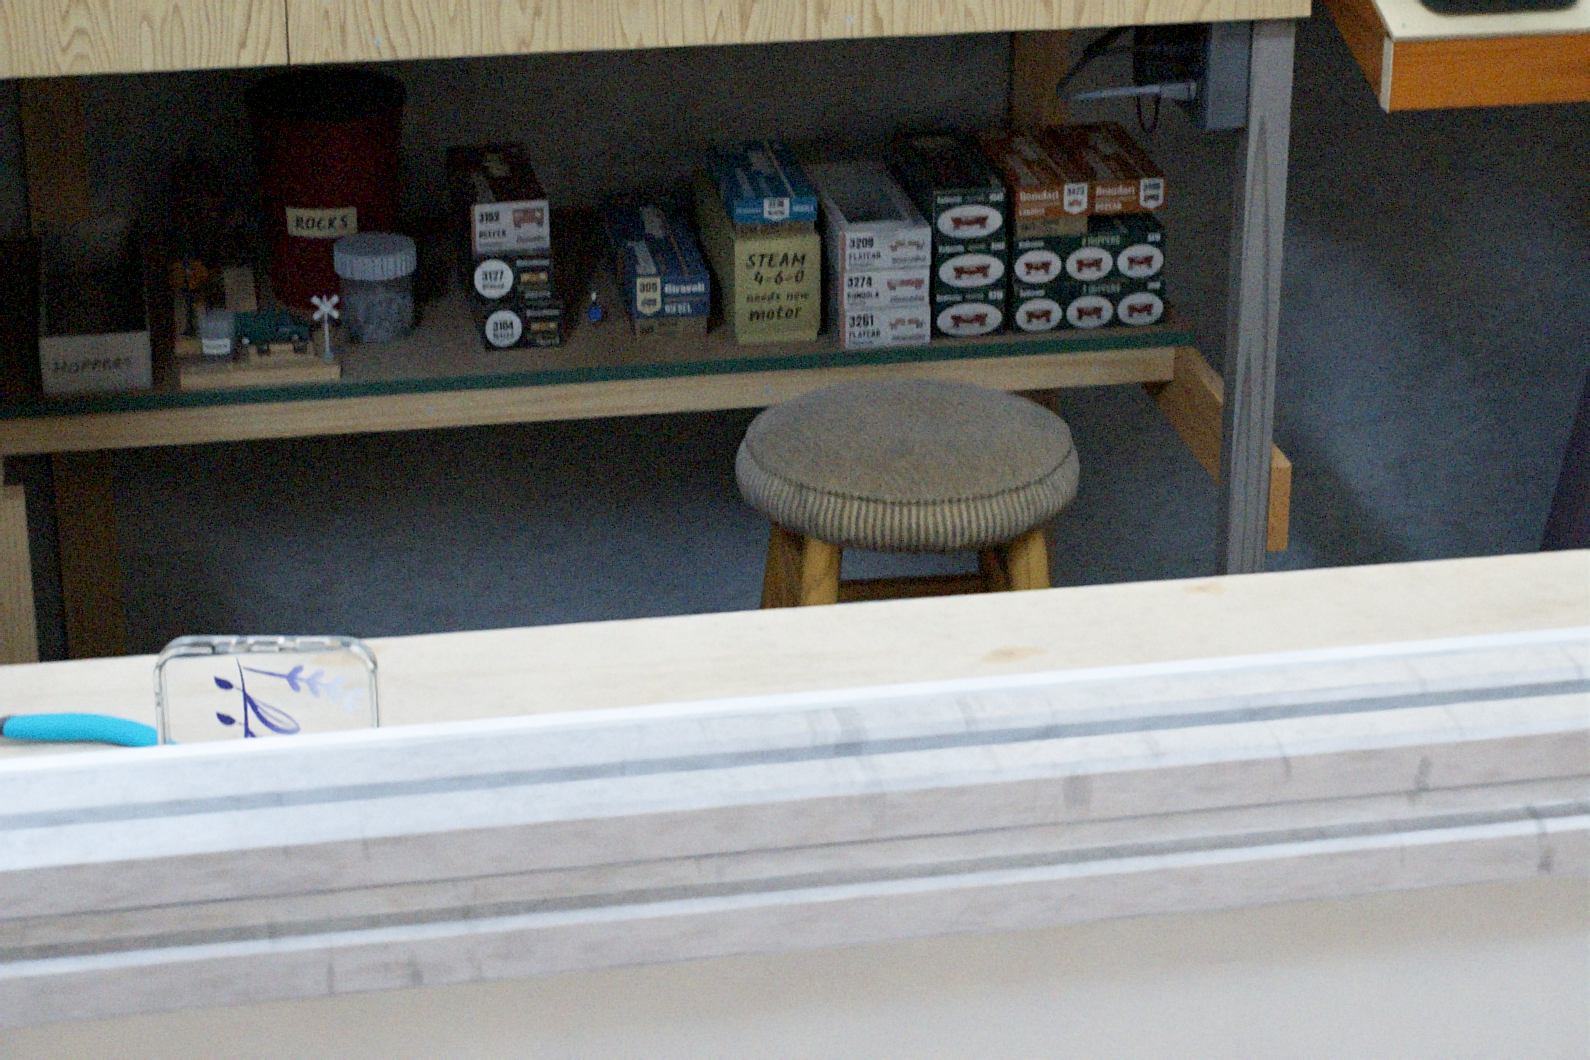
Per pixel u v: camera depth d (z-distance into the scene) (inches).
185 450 156.93
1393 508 168.83
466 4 116.68
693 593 164.01
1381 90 119.53
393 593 161.34
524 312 137.99
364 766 22.51
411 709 64.05
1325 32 158.91
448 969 22.22
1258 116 123.94
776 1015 24.19
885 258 137.76
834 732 22.99
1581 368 167.73
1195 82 124.08
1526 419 168.26
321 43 116.32
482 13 116.89
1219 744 22.81
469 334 140.16
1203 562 168.13
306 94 141.80
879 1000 24.31
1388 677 23.73
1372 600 68.50
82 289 144.70
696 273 138.81
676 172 156.02
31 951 21.81
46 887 21.47
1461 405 167.36
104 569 157.56
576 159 154.98
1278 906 24.64
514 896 22.41
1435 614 67.90
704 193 144.04
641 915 22.34
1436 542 169.95
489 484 160.12
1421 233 163.56
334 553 160.07
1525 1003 25.36
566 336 139.96
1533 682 23.80
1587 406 160.98
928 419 130.04
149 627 159.86
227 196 152.83
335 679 51.24
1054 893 22.86
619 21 117.82
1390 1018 25.18
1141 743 22.82
